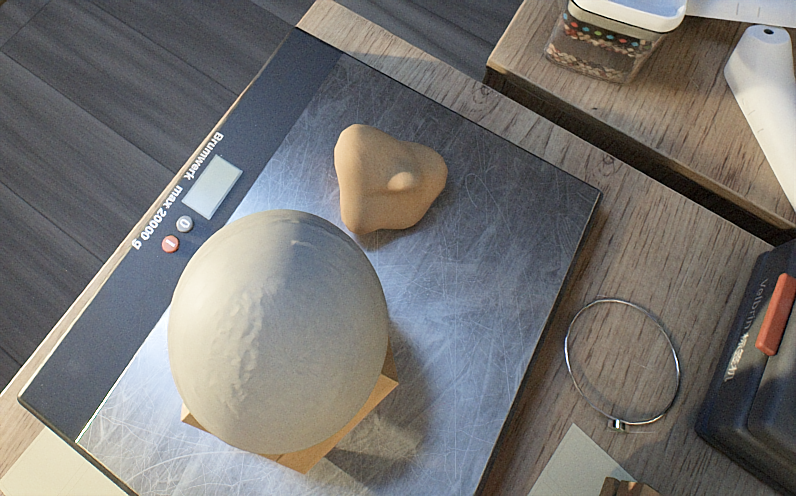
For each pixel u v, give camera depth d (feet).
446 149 1.487
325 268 0.961
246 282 0.932
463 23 4.828
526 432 1.312
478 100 1.675
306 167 1.469
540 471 1.279
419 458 1.193
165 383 1.257
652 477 1.272
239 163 1.489
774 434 1.075
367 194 1.313
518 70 1.717
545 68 1.719
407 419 1.224
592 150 1.605
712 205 1.636
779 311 1.187
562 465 1.282
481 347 1.283
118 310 1.336
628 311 1.422
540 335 1.294
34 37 4.802
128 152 4.353
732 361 1.289
